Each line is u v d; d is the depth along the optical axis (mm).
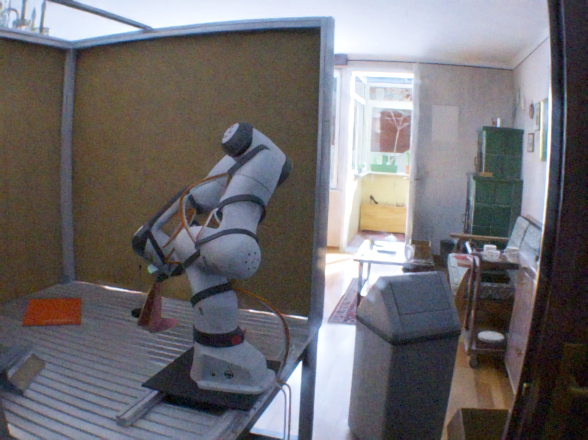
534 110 4600
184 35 1850
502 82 5881
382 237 7848
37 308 1759
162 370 1294
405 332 2007
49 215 2040
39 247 1995
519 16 3611
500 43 4717
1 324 1566
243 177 1264
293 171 1822
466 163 6160
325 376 3022
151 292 1697
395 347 2007
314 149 1793
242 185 1253
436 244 6406
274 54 1781
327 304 4461
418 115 6217
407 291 2117
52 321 1645
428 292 2144
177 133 1936
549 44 669
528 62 4822
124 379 1291
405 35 4910
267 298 1921
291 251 1867
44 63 1886
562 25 630
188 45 1870
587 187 649
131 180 2027
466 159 6153
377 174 8450
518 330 2689
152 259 1431
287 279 1888
